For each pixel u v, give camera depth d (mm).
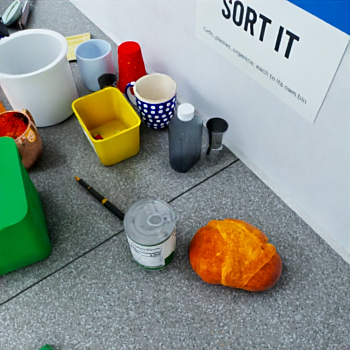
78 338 500
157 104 665
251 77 554
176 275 555
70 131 747
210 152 680
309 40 423
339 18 374
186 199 640
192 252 537
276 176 638
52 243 592
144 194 648
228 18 529
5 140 536
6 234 468
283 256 571
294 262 564
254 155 665
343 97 426
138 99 675
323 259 566
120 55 742
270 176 654
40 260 573
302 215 613
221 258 498
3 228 446
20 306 528
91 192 641
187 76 731
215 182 662
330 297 528
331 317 510
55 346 493
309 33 418
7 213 458
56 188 659
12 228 454
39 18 1032
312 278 547
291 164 582
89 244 590
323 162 514
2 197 473
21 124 685
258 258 502
